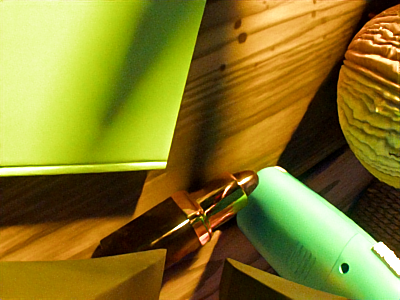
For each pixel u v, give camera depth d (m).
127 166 0.116
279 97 0.153
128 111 0.107
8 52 0.079
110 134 0.107
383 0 0.161
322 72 0.160
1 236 0.113
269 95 0.149
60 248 0.130
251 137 0.156
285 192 0.148
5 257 0.117
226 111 0.141
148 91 0.107
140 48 0.099
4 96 0.083
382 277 0.108
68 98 0.094
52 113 0.094
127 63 0.099
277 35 0.136
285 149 0.173
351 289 0.113
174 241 0.131
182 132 0.135
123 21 0.092
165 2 0.095
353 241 0.121
